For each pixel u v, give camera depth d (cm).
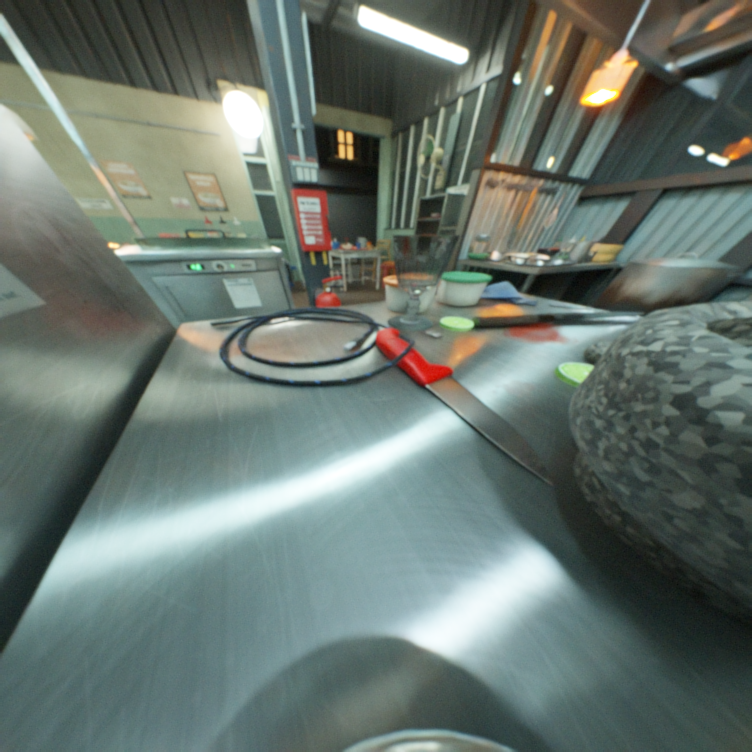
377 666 7.3
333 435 15.6
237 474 13.0
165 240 127.5
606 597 8.7
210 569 9.3
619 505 10.2
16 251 14.4
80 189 261.6
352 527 10.7
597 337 31.2
